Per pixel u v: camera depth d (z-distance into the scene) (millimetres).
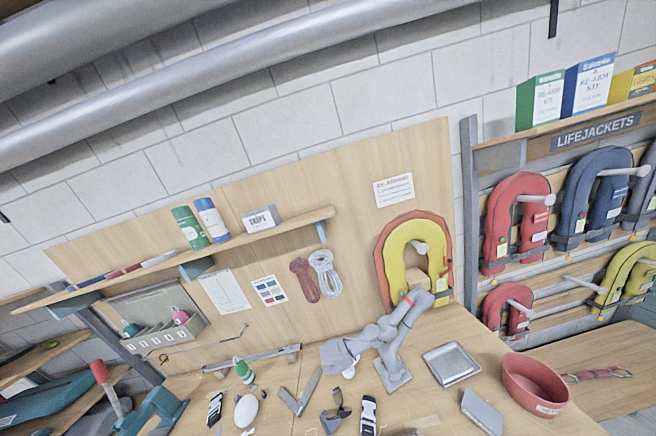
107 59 496
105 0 364
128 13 387
